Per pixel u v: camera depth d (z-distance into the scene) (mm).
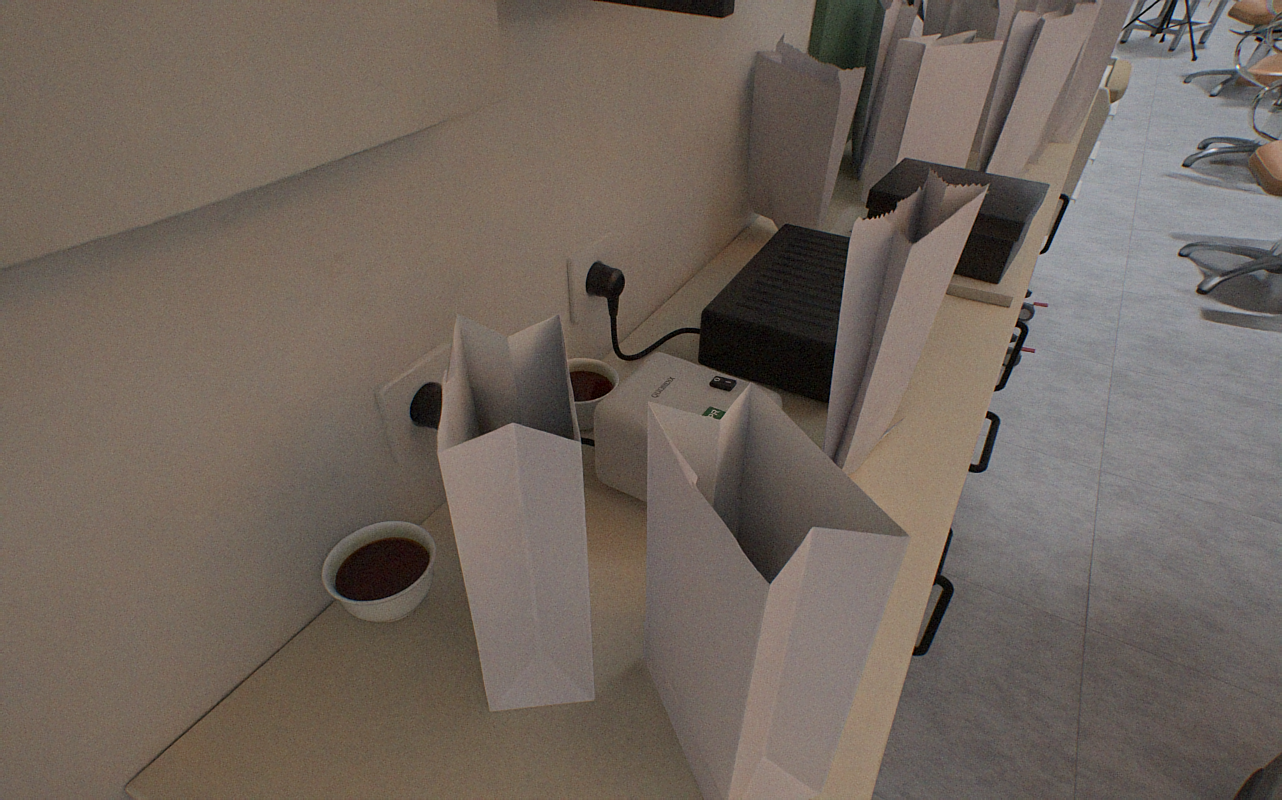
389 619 562
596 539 659
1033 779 1411
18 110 276
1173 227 3395
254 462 492
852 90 940
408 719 524
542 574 469
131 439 418
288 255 464
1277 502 2019
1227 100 4889
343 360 529
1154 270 3065
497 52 469
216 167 338
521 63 597
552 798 485
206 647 511
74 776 464
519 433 397
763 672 376
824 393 806
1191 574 1814
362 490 591
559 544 441
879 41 1222
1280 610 1745
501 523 431
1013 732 1479
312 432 526
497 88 479
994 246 997
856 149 1371
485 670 498
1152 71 5481
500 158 610
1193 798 1406
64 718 445
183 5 309
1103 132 4445
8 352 358
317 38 361
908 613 606
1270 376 2479
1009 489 2023
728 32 915
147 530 444
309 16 355
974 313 996
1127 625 1689
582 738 515
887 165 1241
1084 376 2460
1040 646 1635
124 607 450
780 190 1095
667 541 431
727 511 476
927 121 1162
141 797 487
